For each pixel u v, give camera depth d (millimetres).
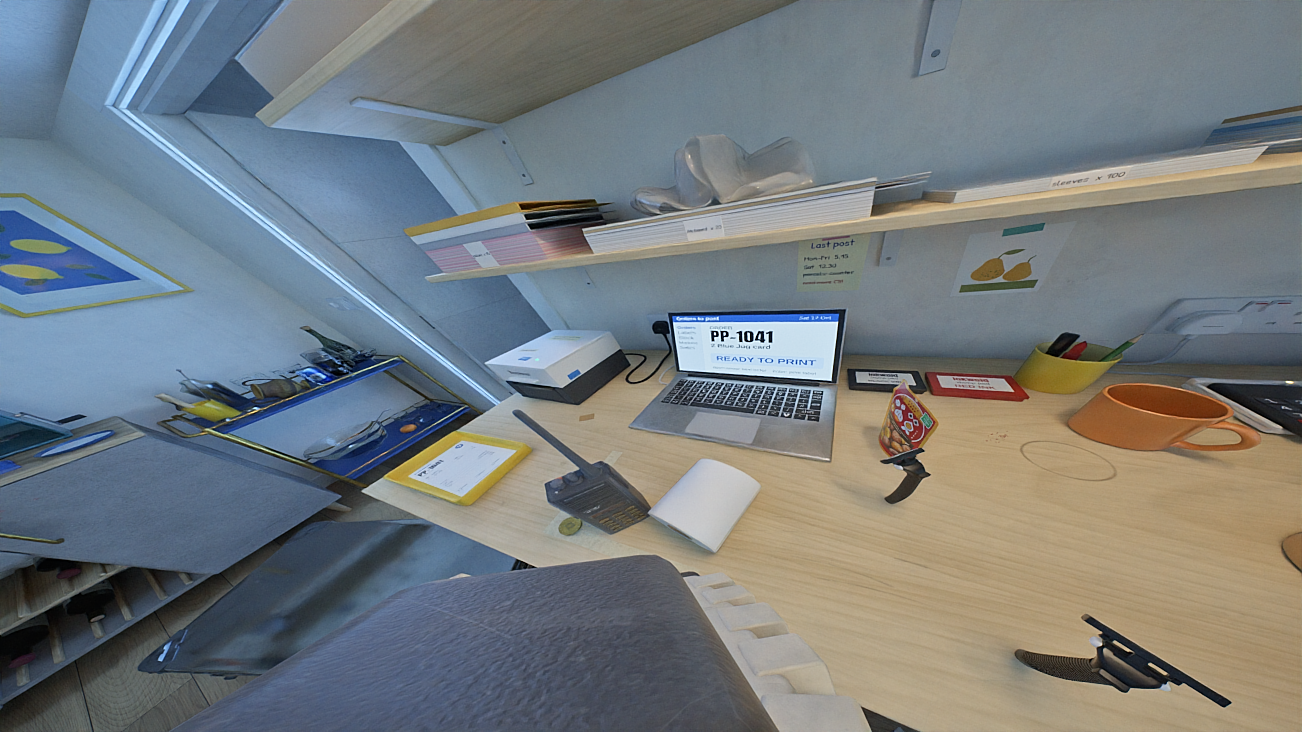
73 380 1047
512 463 506
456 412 1759
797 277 589
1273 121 259
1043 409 446
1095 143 350
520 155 562
